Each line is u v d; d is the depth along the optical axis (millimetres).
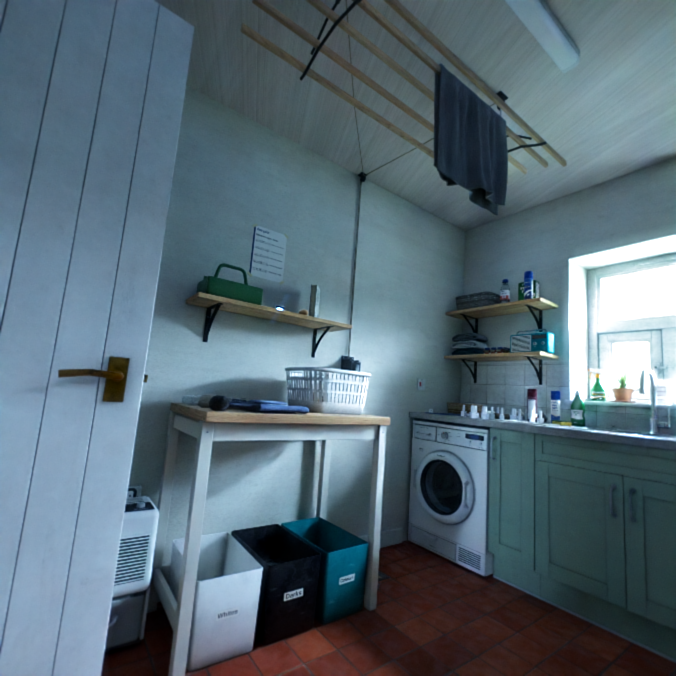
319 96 1955
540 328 2677
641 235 2287
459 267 3267
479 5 1451
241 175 2098
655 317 2423
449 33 1570
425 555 2440
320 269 2380
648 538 1631
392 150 2338
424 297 2963
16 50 801
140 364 914
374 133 2199
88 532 829
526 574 2060
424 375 2902
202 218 1952
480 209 2963
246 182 2114
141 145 945
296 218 2297
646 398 2407
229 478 1947
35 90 818
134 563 1395
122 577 1372
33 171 807
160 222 962
